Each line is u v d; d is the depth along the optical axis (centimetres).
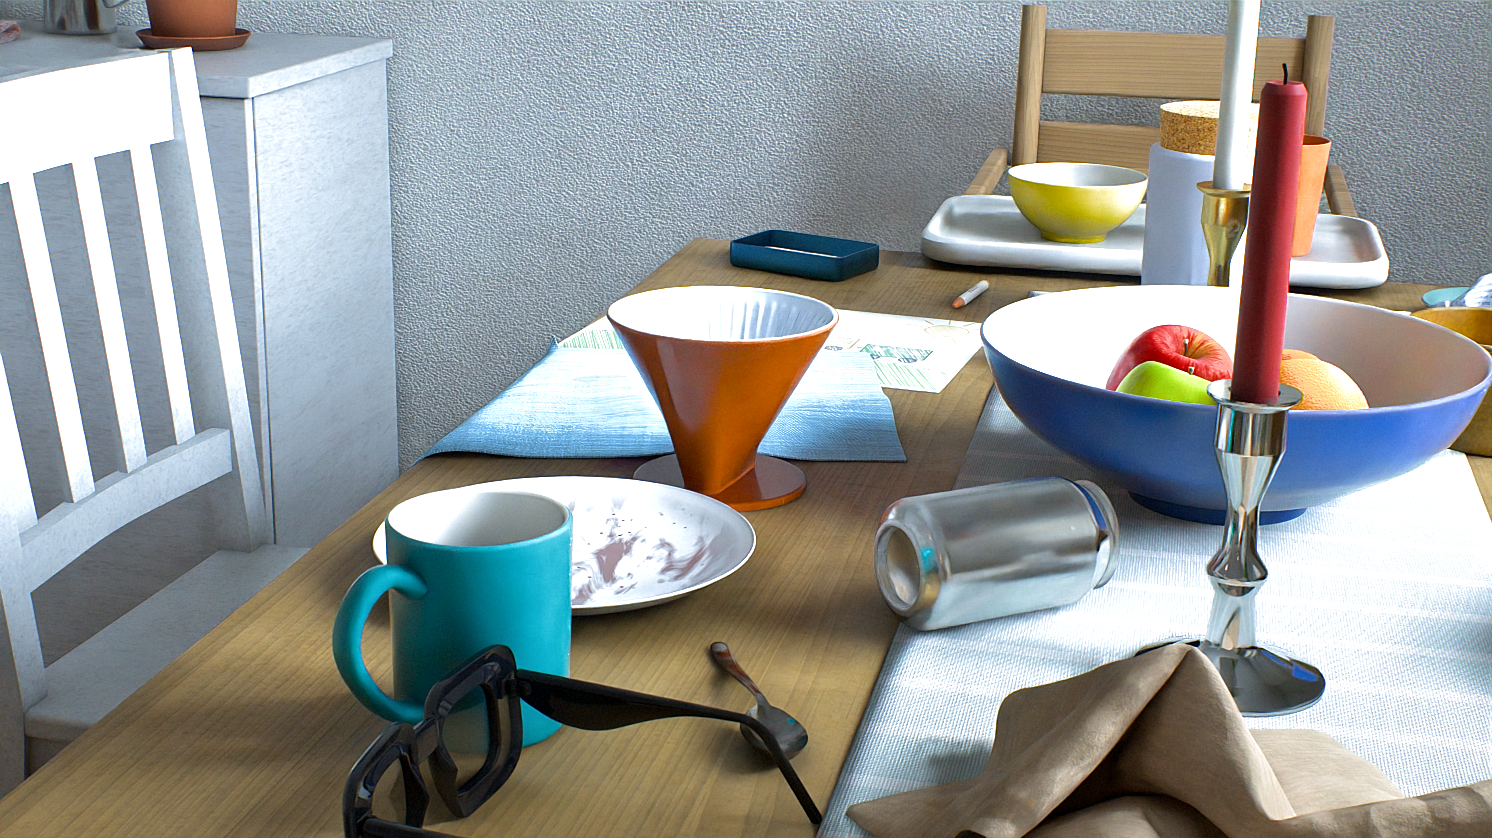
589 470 124.8
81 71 170.8
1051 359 128.6
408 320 267.0
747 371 114.8
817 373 146.3
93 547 240.2
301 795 83.6
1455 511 120.2
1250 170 152.7
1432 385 122.3
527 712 87.2
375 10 256.2
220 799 83.2
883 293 171.7
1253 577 93.8
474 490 91.3
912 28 242.3
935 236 180.5
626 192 255.7
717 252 186.1
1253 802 71.7
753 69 247.8
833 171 249.2
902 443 131.3
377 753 74.2
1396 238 237.0
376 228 257.6
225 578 187.0
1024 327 127.4
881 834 80.4
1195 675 74.9
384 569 84.3
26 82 163.8
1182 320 132.6
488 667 83.2
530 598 85.7
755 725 81.5
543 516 90.6
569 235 258.9
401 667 87.4
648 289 171.4
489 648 83.1
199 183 185.2
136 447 178.9
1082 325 130.8
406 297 266.2
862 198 249.3
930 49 242.5
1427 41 230.3
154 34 240.0
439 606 85.1
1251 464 92.1
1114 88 223.9
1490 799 72.6
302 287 237.3
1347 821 71.6
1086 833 72.4
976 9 240.1
